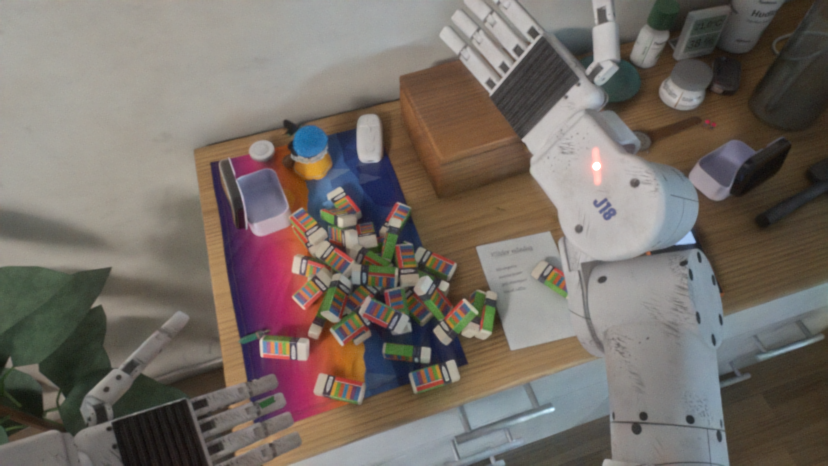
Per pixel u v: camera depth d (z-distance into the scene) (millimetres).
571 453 1381
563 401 930
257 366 622
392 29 756
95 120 727
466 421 676
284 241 711
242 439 462
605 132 394
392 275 627
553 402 904
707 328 387
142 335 1244
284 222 705
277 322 651
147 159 811
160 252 1008
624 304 403
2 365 784
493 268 684
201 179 769
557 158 417
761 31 855
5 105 670
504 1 493
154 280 1077
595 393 970
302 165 746
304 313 656
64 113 704
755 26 843
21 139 717
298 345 610
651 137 791
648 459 359
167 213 925
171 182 867
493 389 606
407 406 597
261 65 736
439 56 825
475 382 610
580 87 446
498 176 749
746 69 871
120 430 397
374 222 725
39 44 622
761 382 1472
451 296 667
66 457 335
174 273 1079
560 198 416
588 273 437
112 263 991
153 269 1046
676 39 895
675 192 395
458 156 676
